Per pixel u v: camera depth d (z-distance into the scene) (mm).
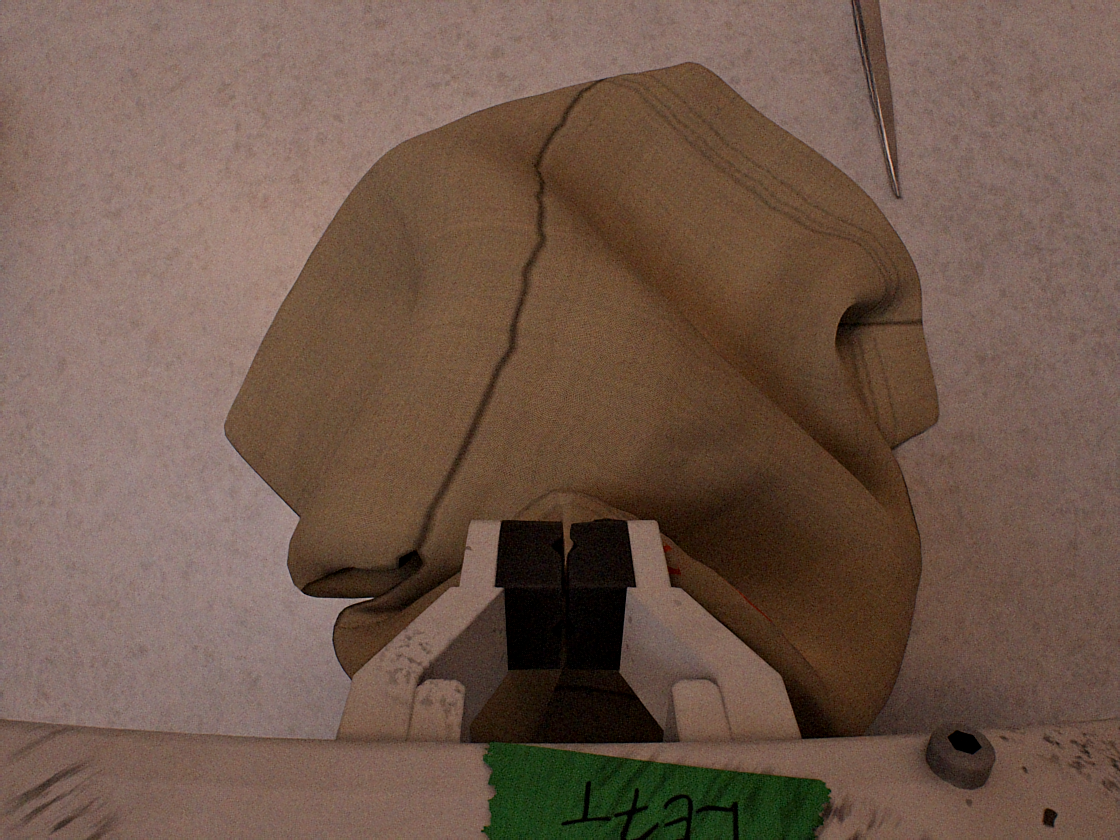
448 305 143
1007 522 213
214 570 217
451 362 137
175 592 216
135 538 218
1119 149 224
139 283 226
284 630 214
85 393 223
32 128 233
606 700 175
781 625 177
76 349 224
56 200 230
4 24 237
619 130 213
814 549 167
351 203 196
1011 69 228
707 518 154
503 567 100
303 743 66
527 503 135
